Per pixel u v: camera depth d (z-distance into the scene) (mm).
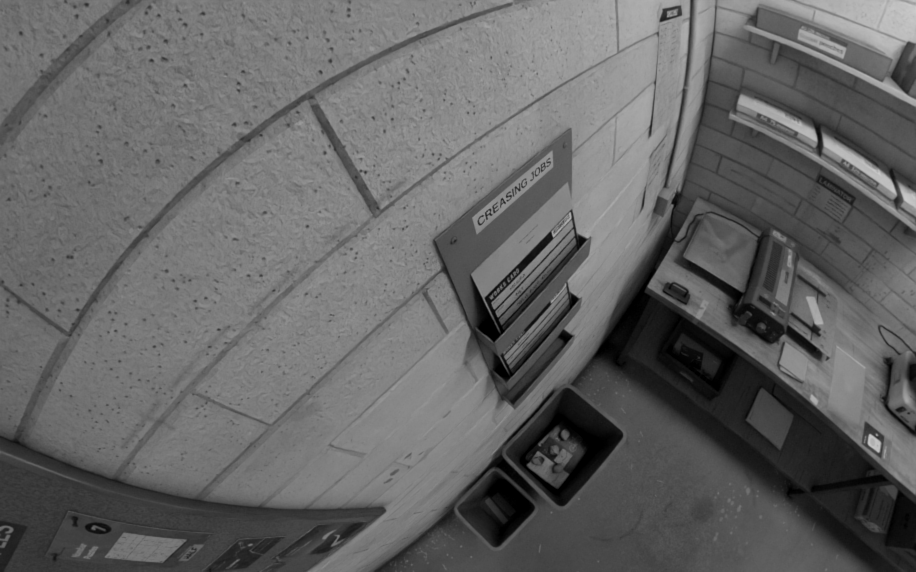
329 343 282
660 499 1197
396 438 488
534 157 341
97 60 68
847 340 586
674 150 810
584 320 990
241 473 281
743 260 921
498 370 623
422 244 300
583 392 1689
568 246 479
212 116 131
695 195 1287
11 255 65
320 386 304
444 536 1419
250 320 213
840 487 484
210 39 107
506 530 1281
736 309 851
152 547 202
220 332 199
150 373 167
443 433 626
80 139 81
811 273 803
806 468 757
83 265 108
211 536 274
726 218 1111
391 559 1343
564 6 244
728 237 999
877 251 481
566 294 613
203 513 242
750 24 470
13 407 74
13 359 74
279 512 357
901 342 400
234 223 172
